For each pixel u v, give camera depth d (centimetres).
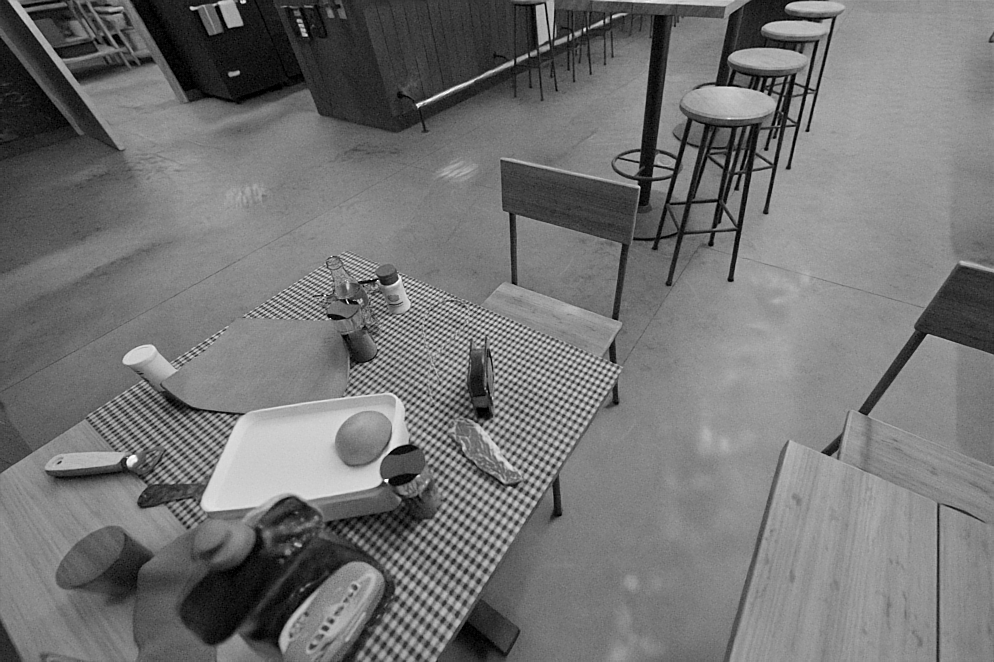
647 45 513.6
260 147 345.6
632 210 101.0
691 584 113.7
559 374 72.6
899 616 46.7
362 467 54.8
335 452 56.5
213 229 257.3
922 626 46.0
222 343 81.1
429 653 46.4
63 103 368.3
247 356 78.6
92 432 69.1
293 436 58.6
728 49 279.0
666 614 109.3
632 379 162.6
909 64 413.5
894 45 461.8
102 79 527.7
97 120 338.3
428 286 91.2
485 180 285.0
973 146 284.9
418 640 47.2
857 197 246.8
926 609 47.0
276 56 438.1
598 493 132.3
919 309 181.1
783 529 53.6
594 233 109.5
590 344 115.5
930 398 150.3
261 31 420.2
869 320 178.1
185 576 52.0
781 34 225.8
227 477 54.8
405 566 52.6
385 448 56.6
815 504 55.5
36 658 47.9
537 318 123.7
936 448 89.9
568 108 374.1
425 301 87.7
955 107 333.1
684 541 121.3
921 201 240.4
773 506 55.6
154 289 217.7
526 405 68.5
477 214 254.4
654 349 172.6
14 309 211.8
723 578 114.3
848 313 181.5
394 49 325.2
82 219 274.3
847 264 204.5
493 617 106.4
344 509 54.6
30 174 329.9
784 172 272.3
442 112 382.8
